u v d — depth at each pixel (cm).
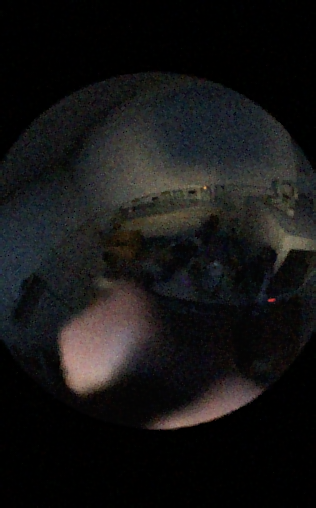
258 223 41.5
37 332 45.2
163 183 79.4
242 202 58.9
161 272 30.3
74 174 98.4
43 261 87.4
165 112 27.6
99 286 18.6
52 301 92.2
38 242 79.6
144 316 8.8
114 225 135.7
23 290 43.9
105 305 11.0
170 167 66.5
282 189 16.5
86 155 72.2
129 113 30.5
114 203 116.4
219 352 68.5
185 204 71.1
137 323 8.4
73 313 122.3
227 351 64.3
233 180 51.7
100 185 102.5
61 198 103.1
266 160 22.1
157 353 5.7
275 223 23.3
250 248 56.8
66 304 114.3
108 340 7.2
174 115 28.6
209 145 40.8
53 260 103.1
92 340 7.2
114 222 103.6
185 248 42.5
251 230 53.8
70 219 125.5
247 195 52.6
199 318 112.4
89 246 163.0
